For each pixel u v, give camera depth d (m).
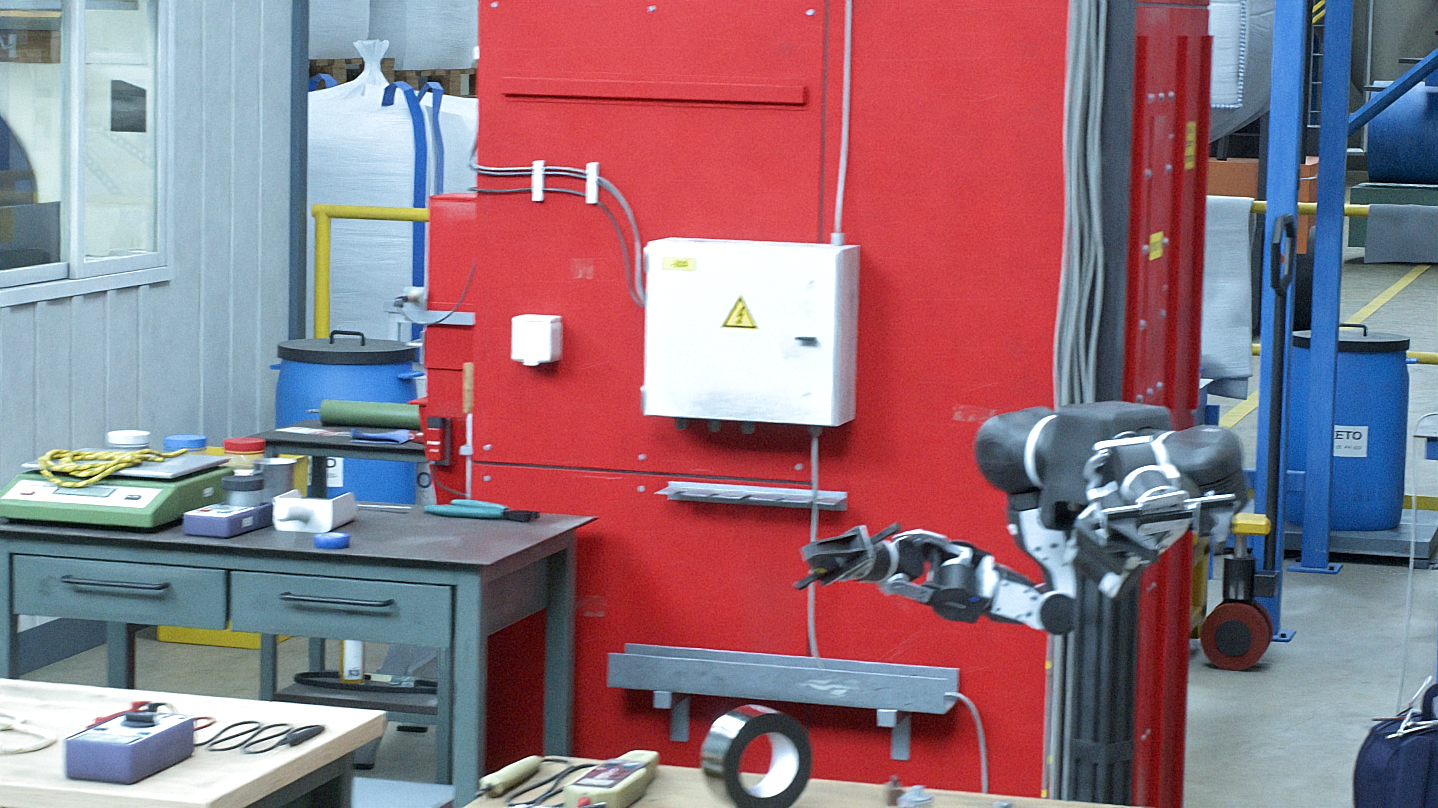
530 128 6.040
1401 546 11.053
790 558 5.986
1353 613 10.187
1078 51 5.709
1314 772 8.016
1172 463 4.270
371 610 5.588
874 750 5.978
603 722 6.114
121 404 9.303
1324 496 10.921
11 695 4.416
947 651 5.923
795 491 5.967
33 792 3.919
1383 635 9.832
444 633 5.556
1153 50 6.079
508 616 5.795
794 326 5.799
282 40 10.213
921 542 4.539
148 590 5.697
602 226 6.021
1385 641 9.738
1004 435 4.481
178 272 9.605
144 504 5.703
